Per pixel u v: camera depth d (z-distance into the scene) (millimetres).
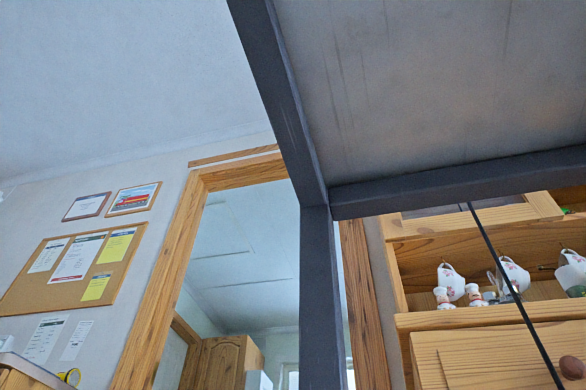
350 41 265
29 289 1739
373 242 1368
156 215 1901
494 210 939
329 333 247
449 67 273
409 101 294
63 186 2458
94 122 2322
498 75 275
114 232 1879
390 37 261
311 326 254
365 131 316
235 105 2173
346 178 353
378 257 1312
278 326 4021
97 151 2483
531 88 280
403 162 336
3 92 2216
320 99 298
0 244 2137
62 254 1872
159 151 2405
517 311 614
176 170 2183
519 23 249
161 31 1904
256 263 3244
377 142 323
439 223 960
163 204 1958
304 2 249
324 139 324
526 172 302
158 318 1431
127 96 2179
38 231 2122
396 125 310
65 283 1695
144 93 2158
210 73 2045
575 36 252
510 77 275
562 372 539
